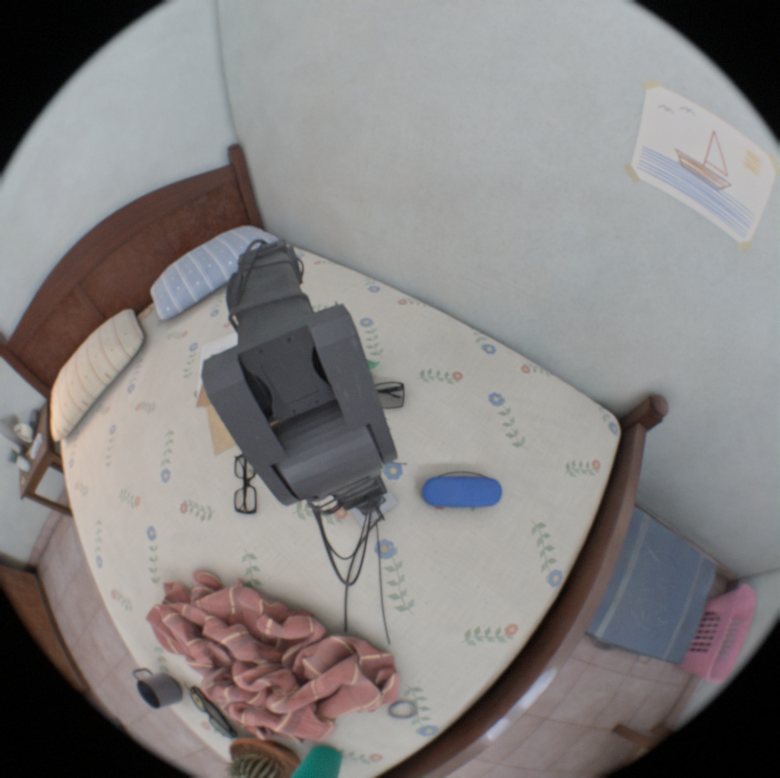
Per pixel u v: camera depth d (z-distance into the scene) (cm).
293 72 45.4
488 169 47.8
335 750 16.7
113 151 39.9
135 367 70.0
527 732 34.8
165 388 65.2
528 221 51.5
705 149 13.3
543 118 31.6
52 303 46.7
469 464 54.7
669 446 57.6
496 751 30.2
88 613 40.6
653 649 31.0
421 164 56.3
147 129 45.9
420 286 90.2
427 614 37.9
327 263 97.2
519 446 56.5
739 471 37.0
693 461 51.9
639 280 41.8
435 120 44.5
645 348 49.8
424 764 14.7
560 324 64.6
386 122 50.7
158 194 68.7
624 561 53.0
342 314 13.6
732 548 43.5
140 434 56.5
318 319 13.5
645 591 45.2
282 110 60.5
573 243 47.9
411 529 47.3
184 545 41.8
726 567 47.8
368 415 15.5
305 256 100.6
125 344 65.3
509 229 56.2
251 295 18.4
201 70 41.8
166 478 50.4
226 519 46.5
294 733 15.6
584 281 52.1
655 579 46.6
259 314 15.9
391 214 74.8
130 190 58.8
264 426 13.2
